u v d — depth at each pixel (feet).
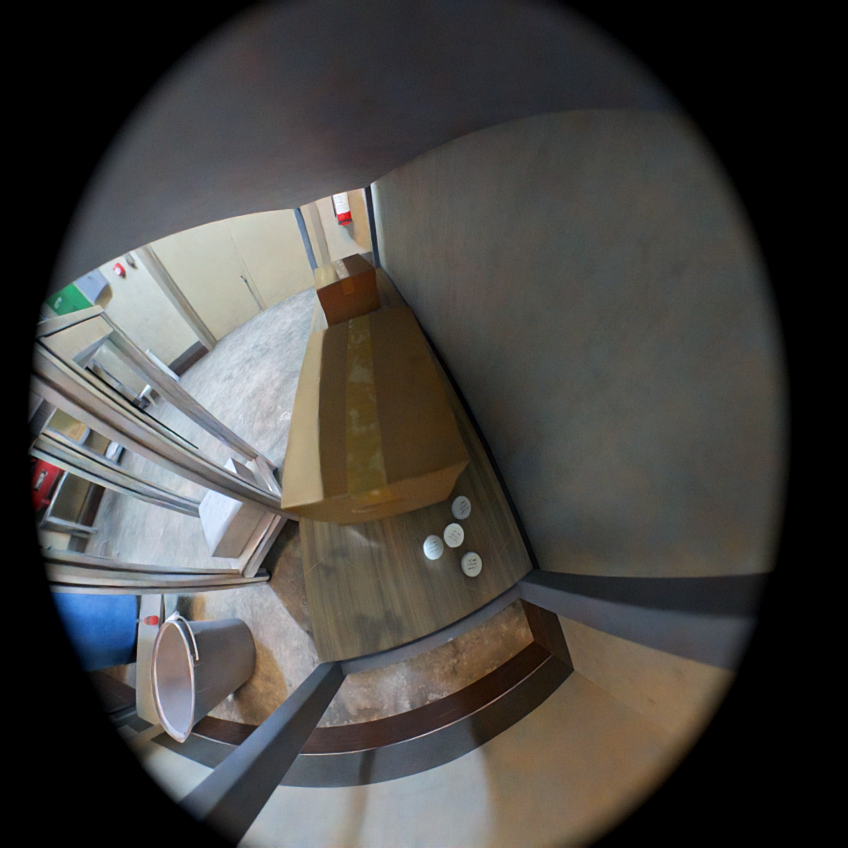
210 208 0.348
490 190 0.630
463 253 1.082
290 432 0.743
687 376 0.190
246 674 0.902
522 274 0.702
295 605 1.441
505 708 0.696
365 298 2.252
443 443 0.683
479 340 1.288
